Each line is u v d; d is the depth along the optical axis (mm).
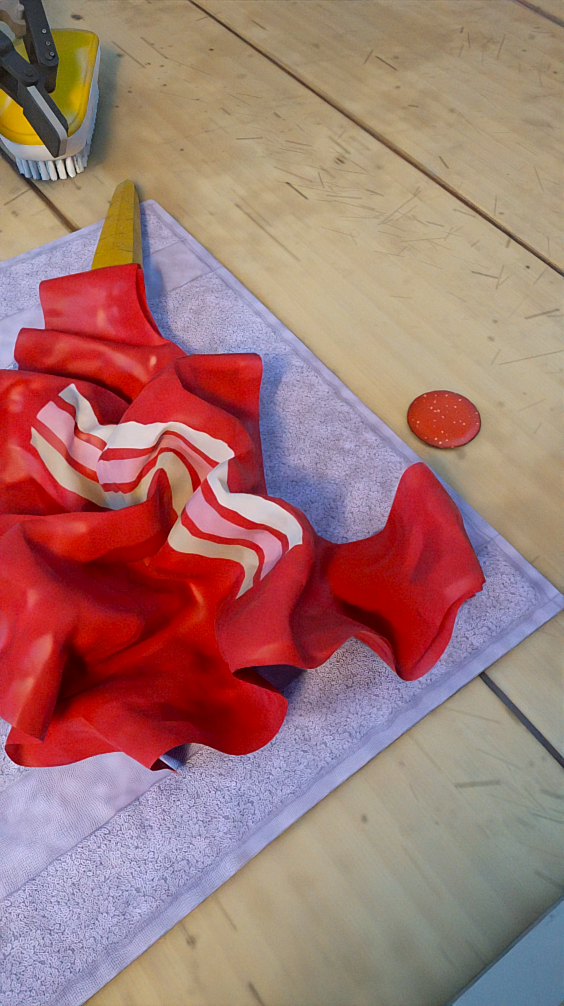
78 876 330
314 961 319
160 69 671
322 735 362
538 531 427
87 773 353
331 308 518
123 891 327
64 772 353
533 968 295
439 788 355
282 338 497
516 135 621
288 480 439
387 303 520
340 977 316
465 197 581
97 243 545
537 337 504
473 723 371
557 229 560
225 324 503
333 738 361
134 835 339
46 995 308
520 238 557
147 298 516
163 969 317
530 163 601
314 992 313
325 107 641
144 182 589
